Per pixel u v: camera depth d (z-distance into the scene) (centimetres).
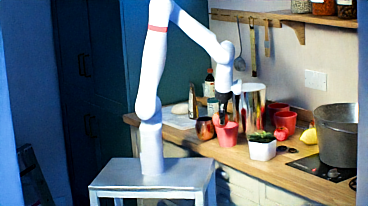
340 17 271.5
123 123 369.4
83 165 435.4
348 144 250.0
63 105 443.6
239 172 281.9
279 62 334.6
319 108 272.0
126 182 264.8
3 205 66.9
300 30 311.6
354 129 247.1
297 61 322.7
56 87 449.0
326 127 250.4
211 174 279.8
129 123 353.9
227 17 361.9
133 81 359.6
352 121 275.3
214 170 288.1
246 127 301.5
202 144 299.0
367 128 204.5
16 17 423.8
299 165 262.3
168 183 260.9
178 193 256.5
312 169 256.6
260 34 343.3
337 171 252.4
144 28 357.5
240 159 275.7
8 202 67.1
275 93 342.1
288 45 326.1
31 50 434.0
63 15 416.8
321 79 308.9
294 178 249.9
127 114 359.1
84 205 460.2
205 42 255.6
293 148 281.2
